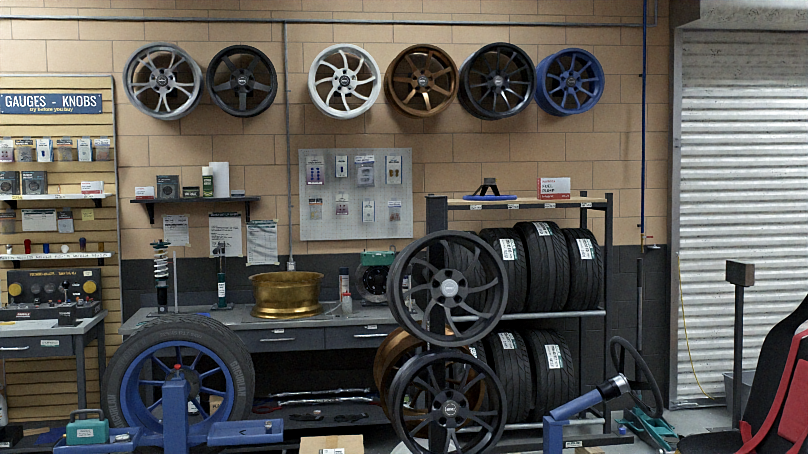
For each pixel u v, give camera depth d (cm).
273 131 512.4
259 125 510.8
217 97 485.5
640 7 542.0
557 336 503.9
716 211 556.2
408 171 524.8
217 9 501.4
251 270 517.3
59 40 489.1
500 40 529.6
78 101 491.3
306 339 456.2
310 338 456.5
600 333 556.2
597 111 543.3
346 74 494.1
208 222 510.9
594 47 539.5
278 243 518.5
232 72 486.1
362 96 495.8
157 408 497.2
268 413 484.0
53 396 503.3
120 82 496.3
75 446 297.2
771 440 349.7
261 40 506.9
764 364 359.4
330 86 515.5
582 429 523.3
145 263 507.1
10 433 467.2
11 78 485.0
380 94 520.7
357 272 489.8
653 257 557.6
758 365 360.1
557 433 318.4
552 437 318.2
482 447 315.6
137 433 310.7
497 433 313.5
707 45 545.7
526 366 484.5
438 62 524.6
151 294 506.0
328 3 511.2
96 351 505.0
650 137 550.4
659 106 549.6
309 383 528.7
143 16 495.2
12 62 486.1
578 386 556.9
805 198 565.5
